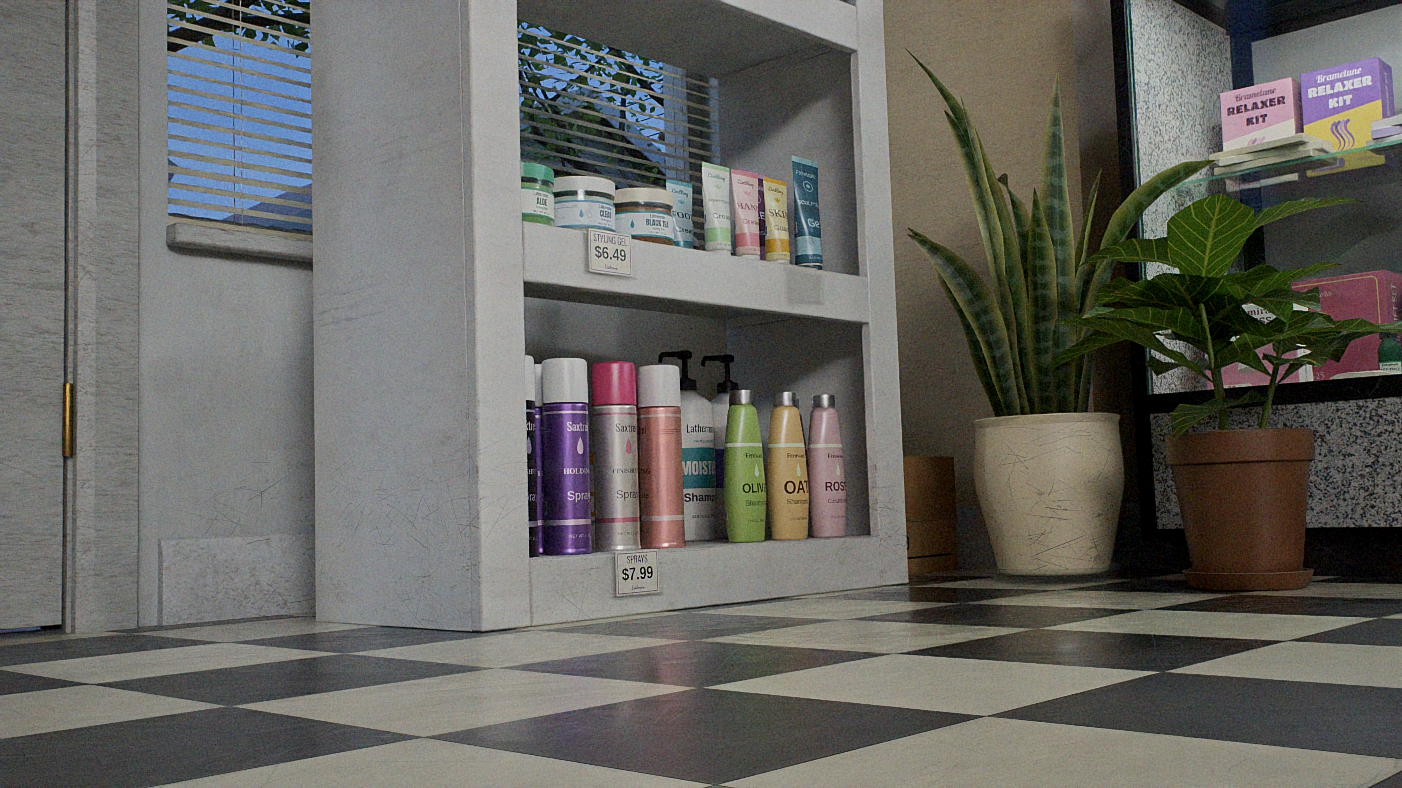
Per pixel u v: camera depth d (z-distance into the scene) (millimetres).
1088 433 1905
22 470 1625
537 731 798
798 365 2171
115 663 1273
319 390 1700
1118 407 2309
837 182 2130
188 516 1764
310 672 1141
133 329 1715
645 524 1736
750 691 935
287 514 1866
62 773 721
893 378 2044
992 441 1950
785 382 2189
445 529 1504
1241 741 699
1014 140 2369
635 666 1102
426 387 1540
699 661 1122
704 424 2033
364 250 1641
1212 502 1709
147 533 1724
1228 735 717
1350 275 2142
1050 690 896
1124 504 2276
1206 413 1699
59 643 1510
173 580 1728
